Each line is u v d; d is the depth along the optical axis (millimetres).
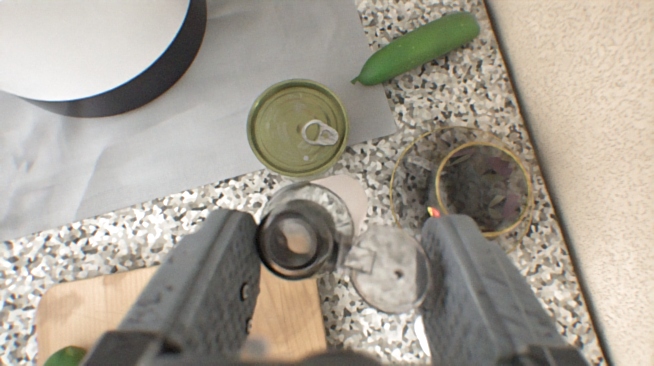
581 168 254
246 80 287
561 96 257
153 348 52
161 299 61
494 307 61
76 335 236
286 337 240
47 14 168
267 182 274
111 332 54
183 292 63
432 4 305
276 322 241
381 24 300
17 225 262
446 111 288
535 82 281
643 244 218
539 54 270
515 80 305
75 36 187
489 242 77
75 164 271
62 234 263
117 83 239
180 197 270
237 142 278
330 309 259
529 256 270
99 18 188
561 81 254
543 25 259
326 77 289
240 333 86
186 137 277
